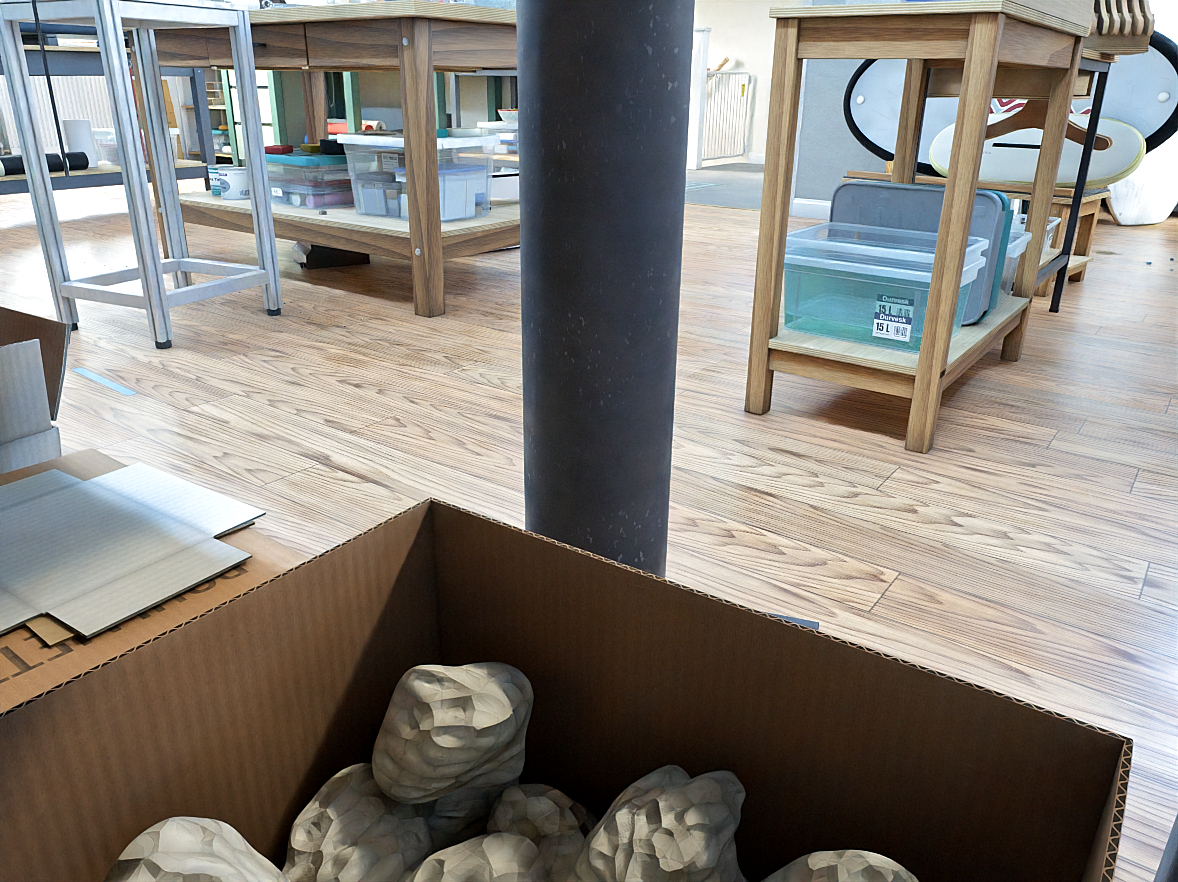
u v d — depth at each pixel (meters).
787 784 0.435
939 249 1.593
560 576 0.480
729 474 1.625
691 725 0.459
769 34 7.604
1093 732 0.342
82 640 0.549
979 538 1.405
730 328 2.594
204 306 2.770
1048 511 1.498
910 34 1.525
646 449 0.844
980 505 1.516
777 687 0.420
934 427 1.725
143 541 0.656
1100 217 4.972
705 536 1.401
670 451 0.887
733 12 7.732
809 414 1.925
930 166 3.435
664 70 0.720
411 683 0.454
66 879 0.379
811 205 4.758
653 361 0.814
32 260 3.436
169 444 1.725
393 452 1.701
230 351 2.316
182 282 2.787
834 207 2.078
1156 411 1.971
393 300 2.872
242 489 1.540
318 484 1.563
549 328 0.800
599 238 0.754
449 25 2.472
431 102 2.470
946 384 1.774
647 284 0.781
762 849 0.458
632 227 0.755
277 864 0.485
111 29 2.038
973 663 1.100
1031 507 1.511
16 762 0.349
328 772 0.502
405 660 0.536
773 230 1.770
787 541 1.389
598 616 0.473
